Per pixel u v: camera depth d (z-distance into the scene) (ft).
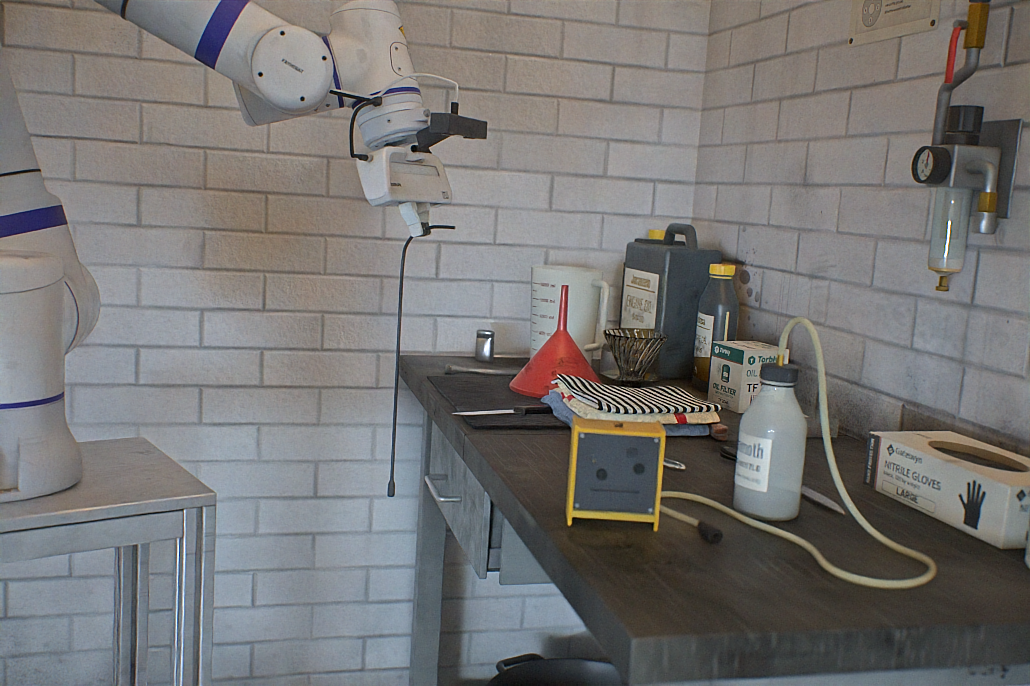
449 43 6.615
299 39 4.178
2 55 4.559
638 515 3.493
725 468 4.399
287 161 6.483
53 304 4.142
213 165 6.380
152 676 6.781
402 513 7.026
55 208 4.636
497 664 6.838
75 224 6.240
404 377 6.531
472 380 5.958
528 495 3.822
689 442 4.830
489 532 5.108
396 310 6.799
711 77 6.961
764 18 6.265
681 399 5.133
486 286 6.924
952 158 4.206
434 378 5.944
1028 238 4.111
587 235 7.042
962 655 2.904
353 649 7.092
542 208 6.935
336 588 6.994
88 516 4.019
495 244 6.894
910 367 4.807
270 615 6.911
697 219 7.115
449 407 5.255
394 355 6.843
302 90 4.210
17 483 4.091
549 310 6.410
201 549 4.324
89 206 6.244
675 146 7.098
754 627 2.764
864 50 5.237
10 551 3.882
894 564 3.336
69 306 4.402
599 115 6.932
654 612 2.818
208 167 6.374
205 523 4.297
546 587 7.376
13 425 4.055
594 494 3.501
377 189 4.586
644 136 7.032
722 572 3.157
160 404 6.524
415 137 4.882
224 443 6.659
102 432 6.465
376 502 6.969
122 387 6.452
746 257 6.403
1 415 4.026
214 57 4.204
